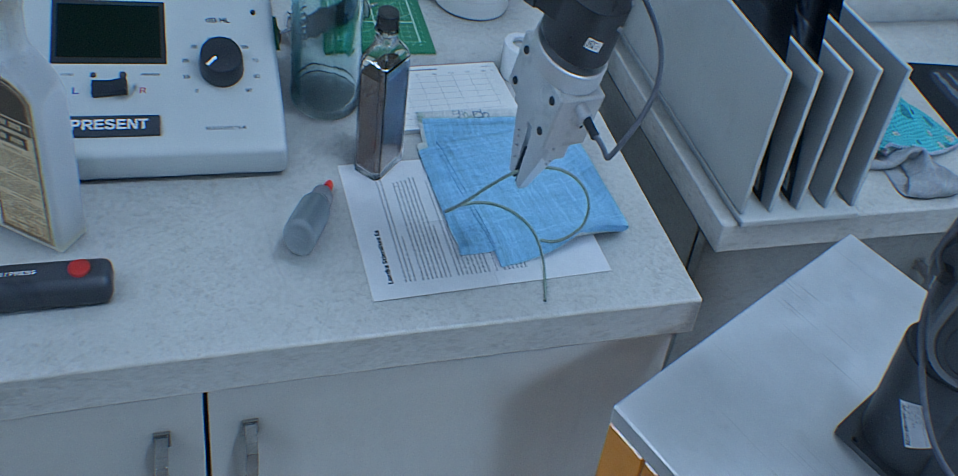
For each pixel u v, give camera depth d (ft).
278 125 2.812
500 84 3.385
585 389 2.964
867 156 3.577
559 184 2.991
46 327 2.278
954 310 2.017
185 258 2.516
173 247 2.538
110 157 2.625
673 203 3.869
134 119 2.687
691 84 3.816
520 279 2.681
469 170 2.961
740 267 3.800
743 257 3.771
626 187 3.098
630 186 3.106
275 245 2.610
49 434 2.391
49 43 2.764
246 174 2.808
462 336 2.536
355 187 2.849
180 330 2.337
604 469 2.404
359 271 2.593
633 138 4.196
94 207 2.597
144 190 2.680
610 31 2.132
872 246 3.981
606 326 2.697
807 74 3.300
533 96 2.331
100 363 2.227
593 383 2.959
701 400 2.368
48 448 2.415
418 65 3.418
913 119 4.166
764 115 3.341
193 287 2.446
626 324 2.719
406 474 2.923
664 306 2.726
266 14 3.033
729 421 2.334
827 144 3.600
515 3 3.897
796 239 3.677
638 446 2.270
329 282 2.543
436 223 2.794
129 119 2.681
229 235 2.608
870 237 3.808
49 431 2.385
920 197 3.844
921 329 2.107
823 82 3.414
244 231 2.629
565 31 2.145
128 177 2.676
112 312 2.343
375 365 2.494
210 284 2.464
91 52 2.778
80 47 2.778
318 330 2.412
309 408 2.627
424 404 2.768
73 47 2.772
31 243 2.464
